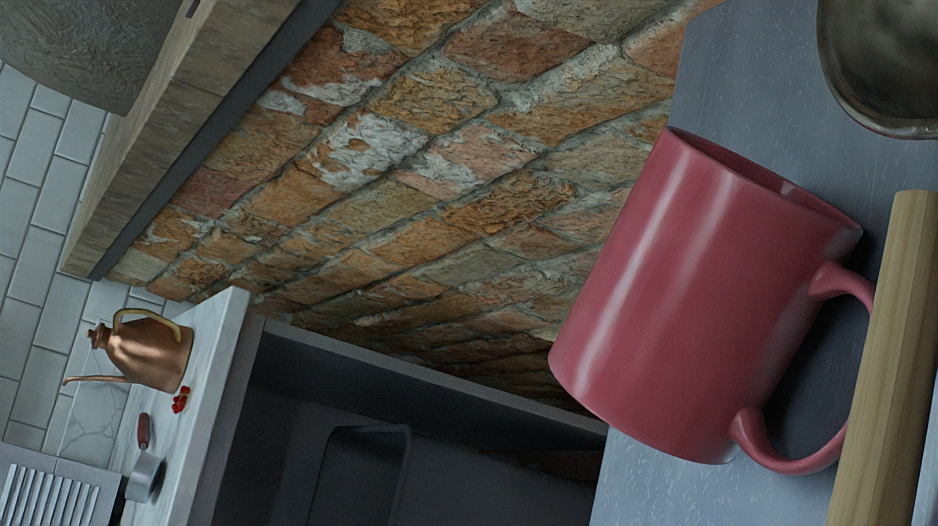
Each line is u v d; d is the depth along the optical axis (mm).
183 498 1418
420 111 974
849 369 379
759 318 365
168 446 1551
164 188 1360
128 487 1483
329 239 1487
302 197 1303
